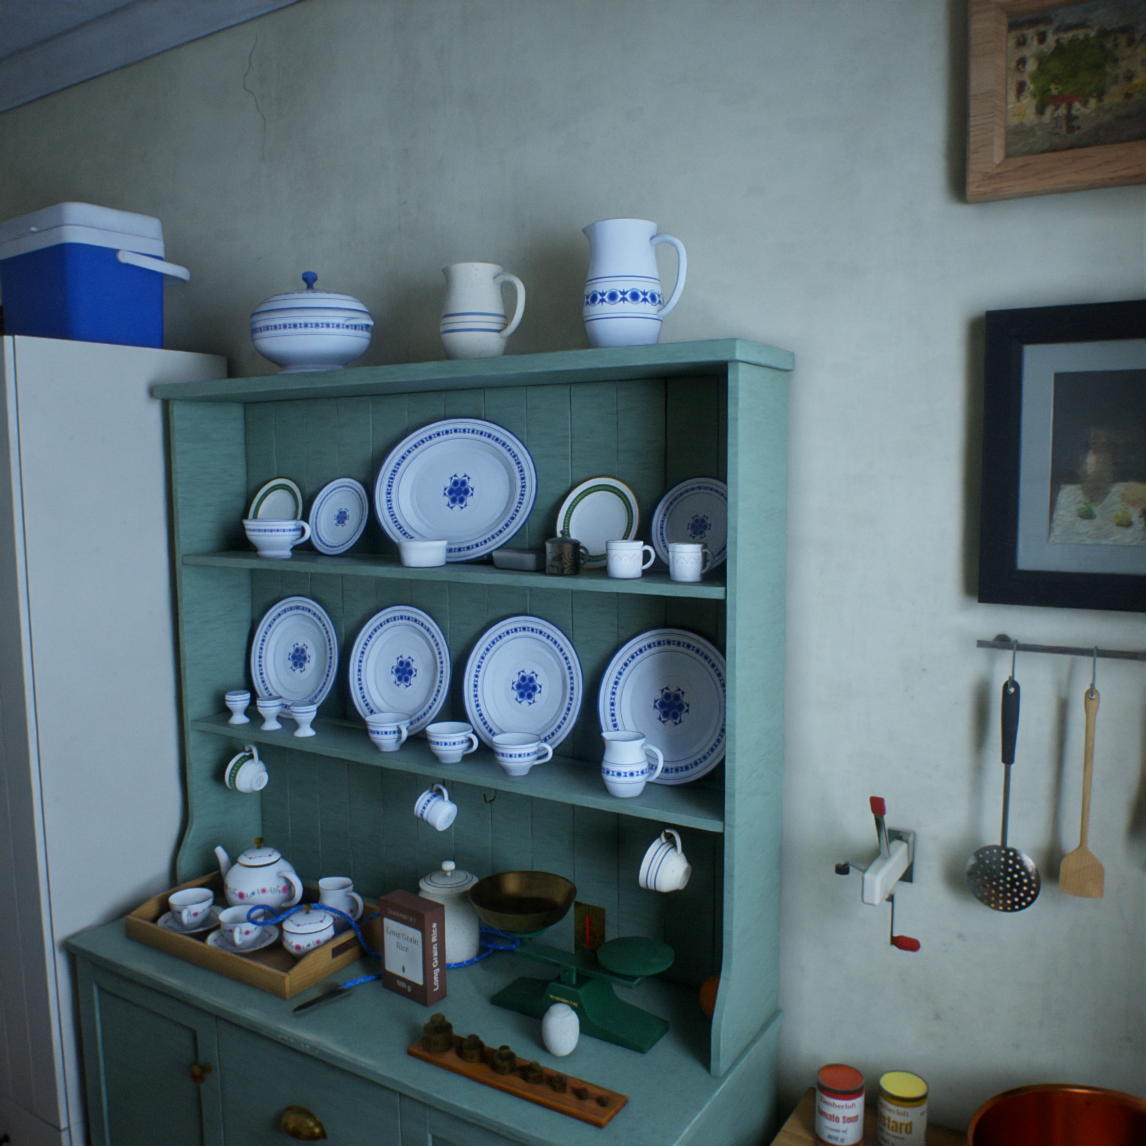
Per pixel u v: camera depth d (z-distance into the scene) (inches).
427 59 78.53
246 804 92.96
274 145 87.98
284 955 76.41
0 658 79.16
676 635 69.42
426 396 79.54
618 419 70.79
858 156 62.08
